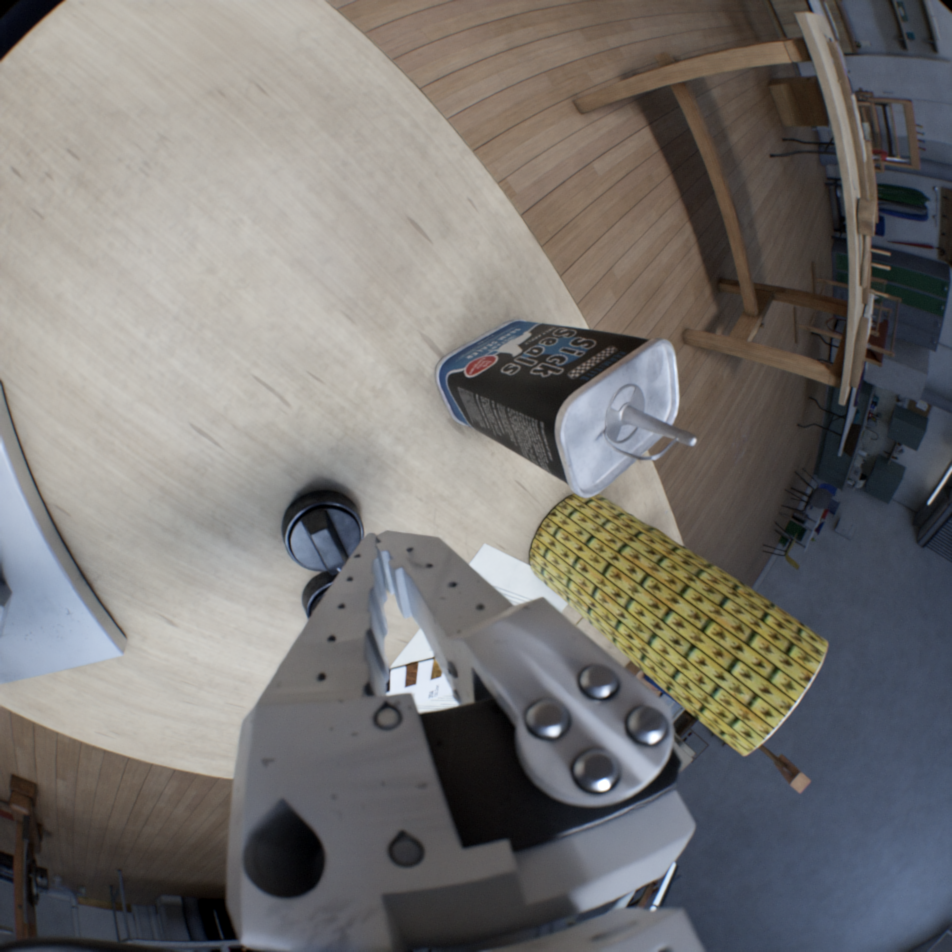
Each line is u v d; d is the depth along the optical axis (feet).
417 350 0.633
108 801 2.809
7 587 0.280
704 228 4.473
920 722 8.216
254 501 0.585
